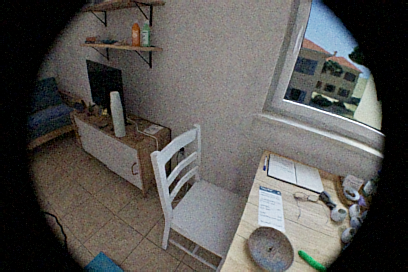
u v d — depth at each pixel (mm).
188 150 1390
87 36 1146
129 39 1180
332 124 866
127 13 1086
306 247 495
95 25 1284
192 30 938
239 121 1055
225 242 762
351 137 857
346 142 781
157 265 978
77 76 1758
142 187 1282
